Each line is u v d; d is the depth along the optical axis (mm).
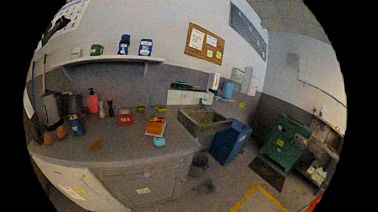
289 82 1271
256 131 2170
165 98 891
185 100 997
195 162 1294
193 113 991
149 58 516
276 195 598
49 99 147
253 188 855
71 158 157
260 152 1562
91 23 276
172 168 433
